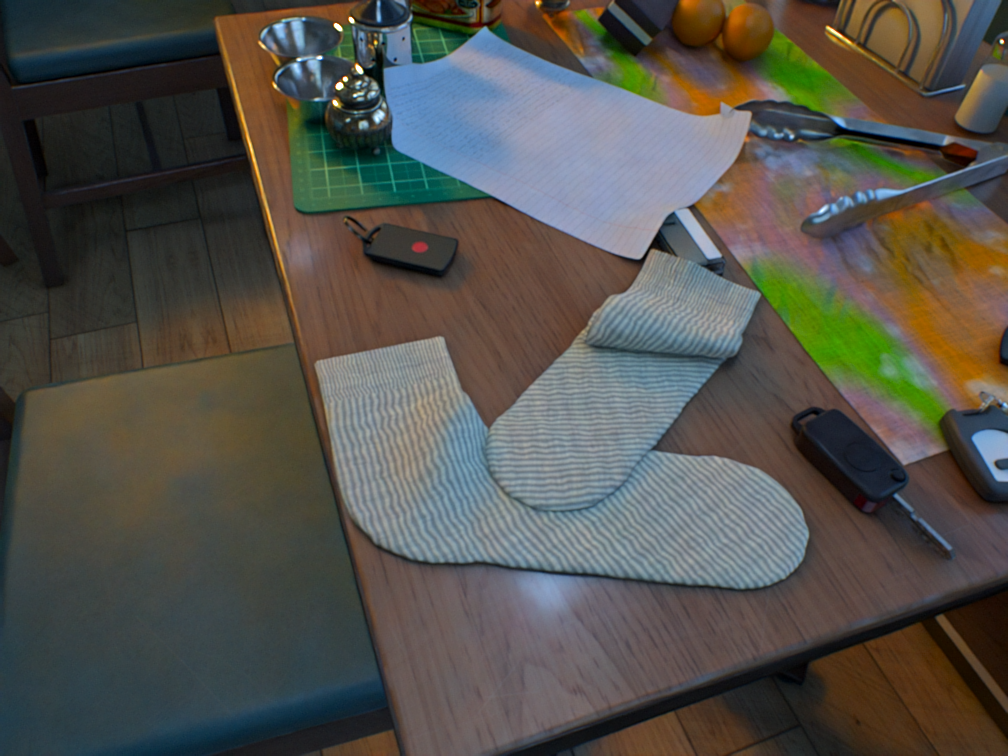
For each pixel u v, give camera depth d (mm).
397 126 705
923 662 1206
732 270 610
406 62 716
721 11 799
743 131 702
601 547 446
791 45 847
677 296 582
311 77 727
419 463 467
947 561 455
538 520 456
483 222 635
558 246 620
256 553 763
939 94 795
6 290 1633
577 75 789
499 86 764
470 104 741
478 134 710
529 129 718
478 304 574
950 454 505
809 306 586
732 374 541
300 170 665
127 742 651
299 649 705
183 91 1480
